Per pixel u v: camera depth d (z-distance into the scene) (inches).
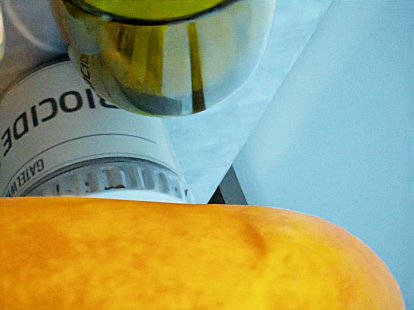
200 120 14.91
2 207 3.30
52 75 12.42
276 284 2.94
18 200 3.44
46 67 12.58
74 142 11.38
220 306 2.81
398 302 3.32
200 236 3.11
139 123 12.08
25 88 12.47
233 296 2.85
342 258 3.18
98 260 2.92
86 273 2.86
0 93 12.97
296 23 13.73
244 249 3.06
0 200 3.44
